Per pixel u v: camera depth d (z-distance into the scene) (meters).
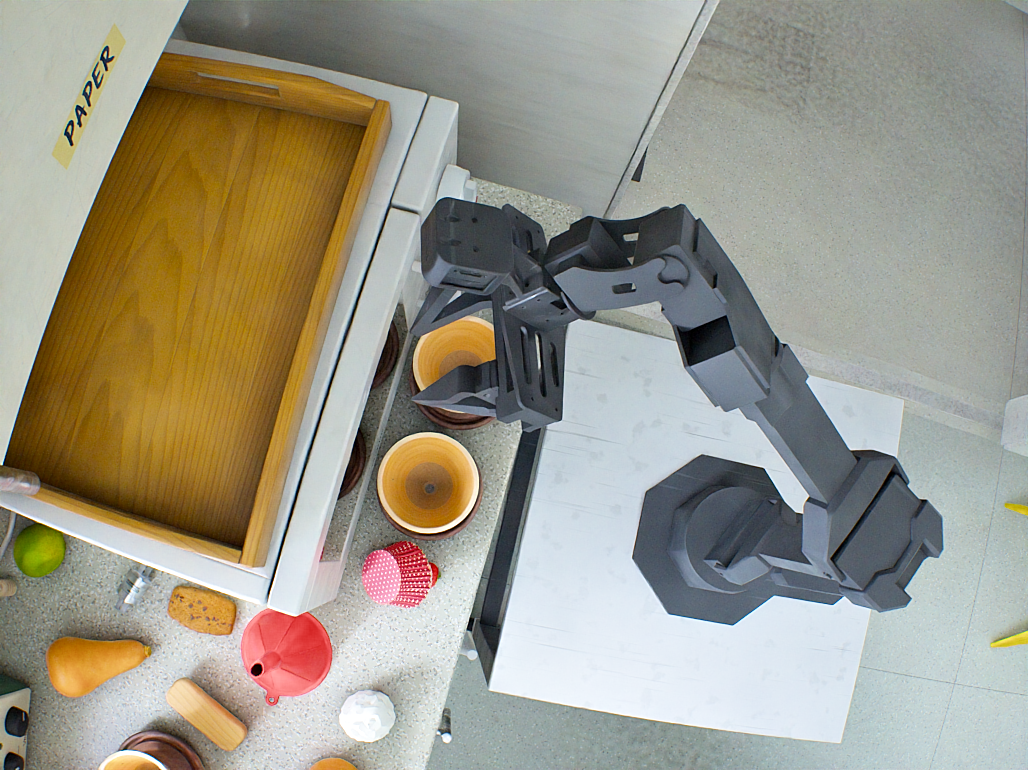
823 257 1.996
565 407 1.104
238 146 0.710
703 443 1.109
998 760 1.804
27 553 0.835
